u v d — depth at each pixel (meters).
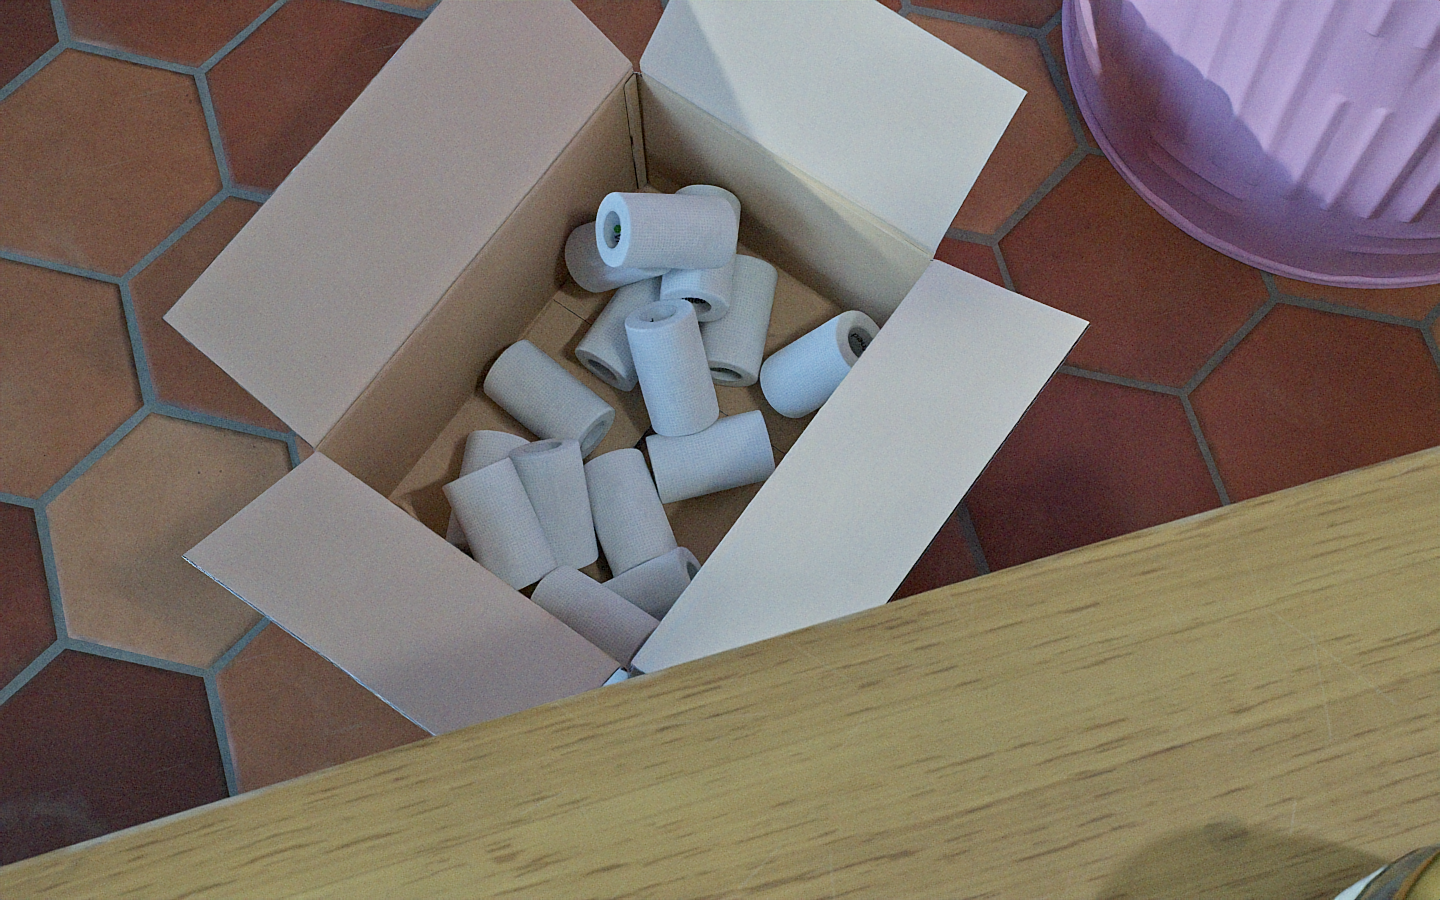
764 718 0.512
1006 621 0.519
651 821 0.504
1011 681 0.514
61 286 1.417
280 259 1.197
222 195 1.440
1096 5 1.346
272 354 1.198
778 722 0.511
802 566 1.157
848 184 1.256
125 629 1.335
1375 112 1.183
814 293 1.400
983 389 1.180
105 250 1.426
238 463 1.371
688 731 0.511
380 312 1.225
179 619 1.337
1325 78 1.172
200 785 1.300
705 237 1.274
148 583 1.345
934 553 1.341
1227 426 1.367
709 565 1.179
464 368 1.340
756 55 1.262
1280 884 0.496
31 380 1.394
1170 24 1.241
